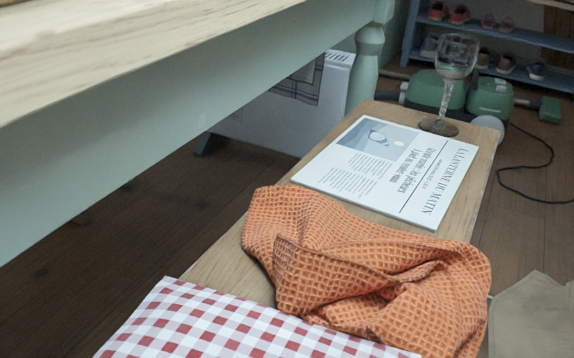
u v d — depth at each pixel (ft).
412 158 2.721
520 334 3.755
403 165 2.645
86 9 1.001
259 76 1.977
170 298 1.559
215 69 1.662
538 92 8.534
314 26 2.368
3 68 0.799
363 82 3.512
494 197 5.444
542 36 8.420
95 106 1.208
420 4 9.488
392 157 2.712
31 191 1.099
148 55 1.124
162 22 1.137
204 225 4.595
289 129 5.252
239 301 1.577
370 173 2.544
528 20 8.840
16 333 3.382
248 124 5.437
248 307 1.546
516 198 5.465
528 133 6.864
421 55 8.843
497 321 3.856
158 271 4.034
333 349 1.424
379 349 1.472
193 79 1.560
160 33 1.141
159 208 4.764
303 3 2.176
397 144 2.853
